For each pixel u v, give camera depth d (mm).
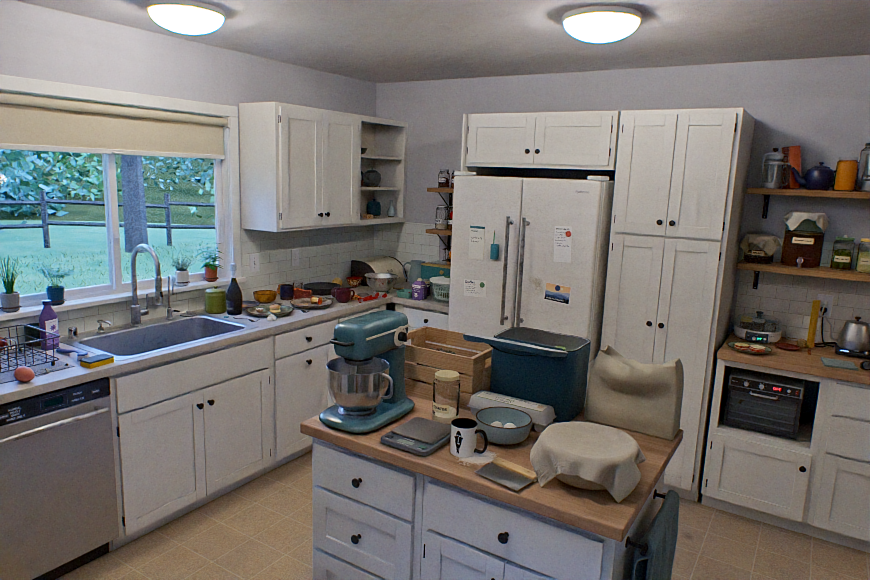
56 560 2528
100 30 3015
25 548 2417
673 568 2860
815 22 2586
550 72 4049
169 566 2747
